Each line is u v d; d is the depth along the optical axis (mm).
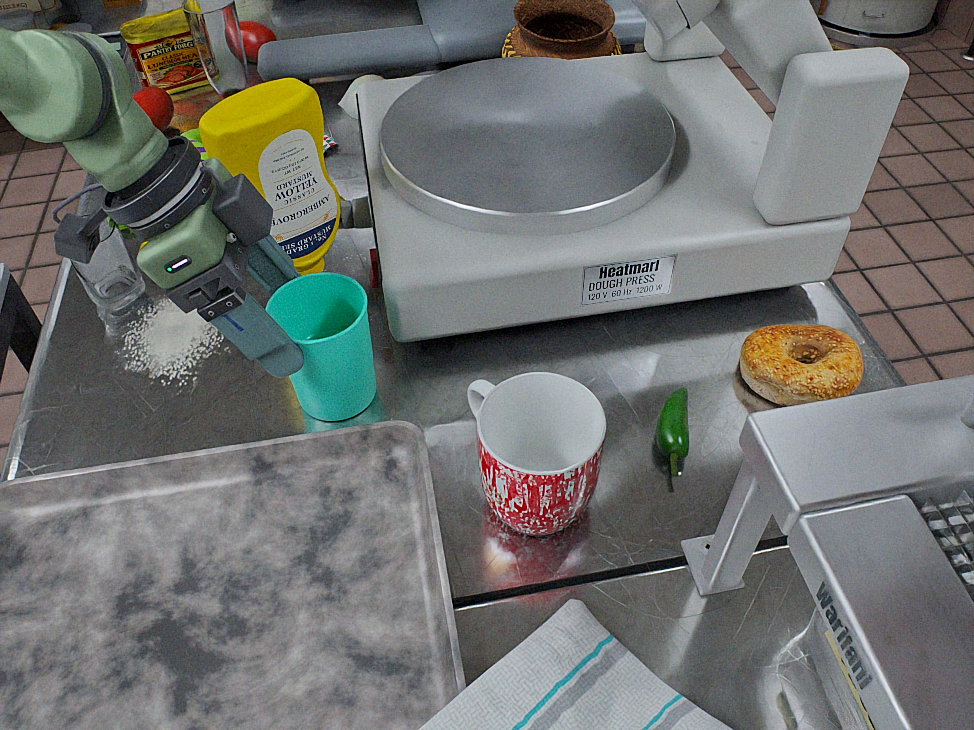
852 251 2106
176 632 509
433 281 610
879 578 338
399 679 487
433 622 510
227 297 502
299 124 607
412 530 559
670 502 571
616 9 999
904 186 2308
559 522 528
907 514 359
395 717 471
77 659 497
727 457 597
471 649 500
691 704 456
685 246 632
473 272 613
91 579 536
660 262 637
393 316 630
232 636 507
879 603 330
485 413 527
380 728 467
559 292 642
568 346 679
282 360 551
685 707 454
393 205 667
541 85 757
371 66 973
